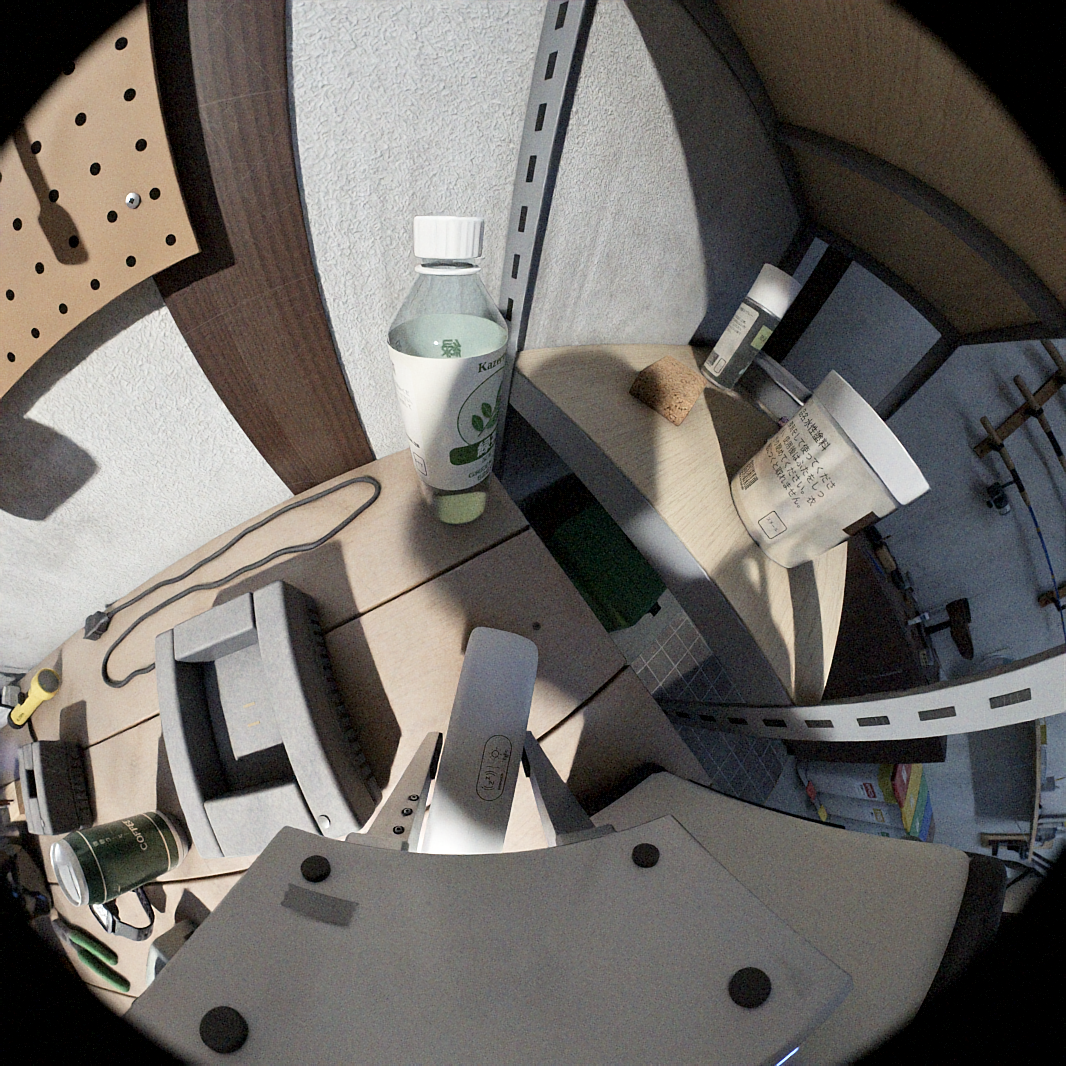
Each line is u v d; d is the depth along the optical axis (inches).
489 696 4.20
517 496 22.11
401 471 10.15
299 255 3.54
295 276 3.87
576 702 6.87
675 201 6.32
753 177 5.15
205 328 3.16
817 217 6.98
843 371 19.34
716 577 5.83
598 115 2.94
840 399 3.57
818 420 4.32
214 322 3.24
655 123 3.16
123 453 2.97
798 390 16.04
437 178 3.72
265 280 3.45
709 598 6.01
